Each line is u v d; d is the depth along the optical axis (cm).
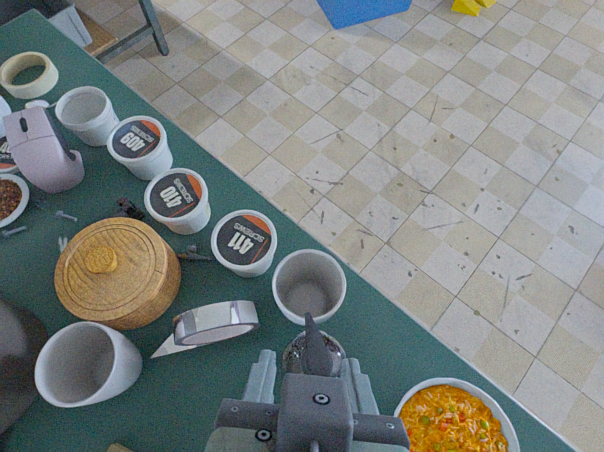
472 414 38.0
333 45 183.2
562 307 127.7
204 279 50.7
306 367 31.7
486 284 131.3
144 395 44.5
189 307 49.0
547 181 149.2
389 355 46.3
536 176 150.3
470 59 178.6
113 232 45.9
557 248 136.9
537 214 143.0
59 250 52.6
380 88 171.0
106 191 56.7
